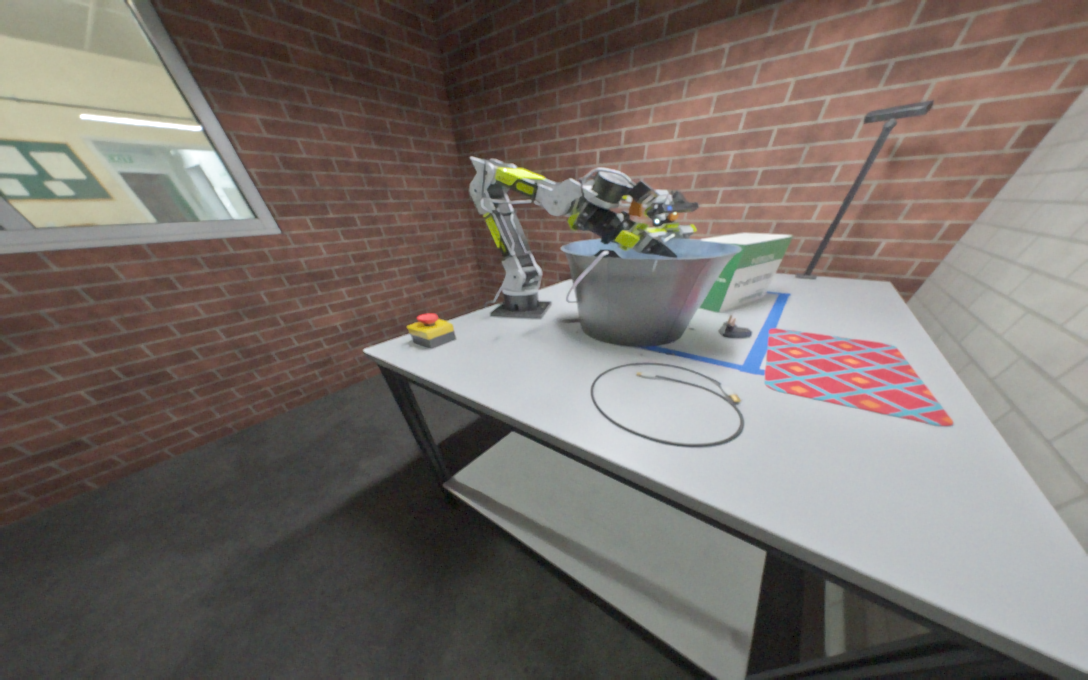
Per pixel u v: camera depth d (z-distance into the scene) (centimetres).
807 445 37.5
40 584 93.7
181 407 136.3
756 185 118.4
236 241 129.4
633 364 56.6
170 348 126.7
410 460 135.3
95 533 108.3
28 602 89.4
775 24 95.1
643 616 67.1
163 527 109.7
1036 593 23.2
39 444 110.9
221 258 127.9
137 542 104.9
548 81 138.6
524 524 87.0
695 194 131.0
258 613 85.4
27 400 105.4
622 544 81.2
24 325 99.5
